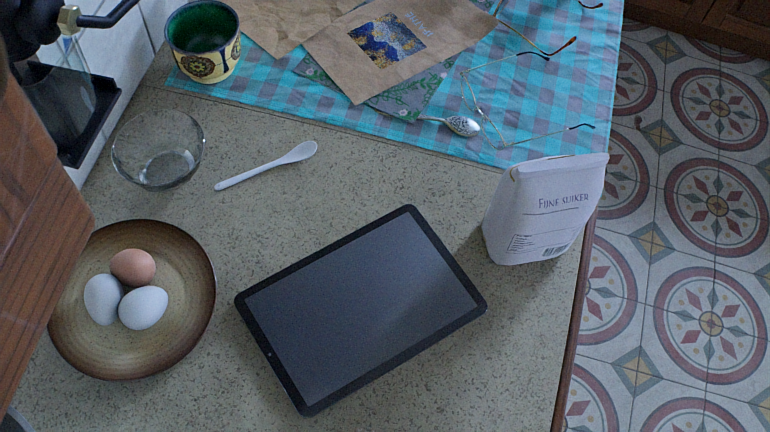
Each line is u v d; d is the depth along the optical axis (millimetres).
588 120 822
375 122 811
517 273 736
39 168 136
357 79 835
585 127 818
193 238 725
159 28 832
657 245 1792
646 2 1979
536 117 821
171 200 764
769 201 1861
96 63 714
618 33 887
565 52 868
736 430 1586
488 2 899
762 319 1708
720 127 1965
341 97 826
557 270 738
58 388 674
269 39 862
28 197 135
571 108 829
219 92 826
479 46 867
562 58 863
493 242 717
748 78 2054
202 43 839
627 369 1647
